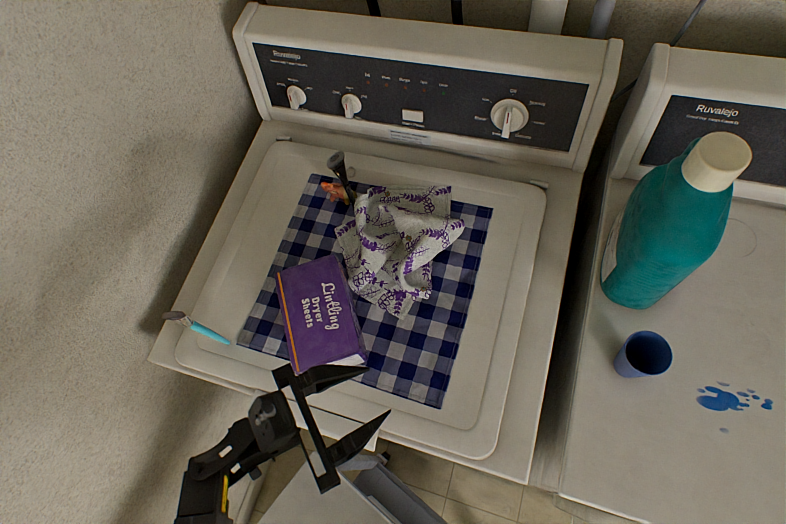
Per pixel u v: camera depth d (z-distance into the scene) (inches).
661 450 26.37
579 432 27.31
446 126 34.46
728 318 28.63
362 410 28.73
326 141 38.31
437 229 31.13
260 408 17.89
